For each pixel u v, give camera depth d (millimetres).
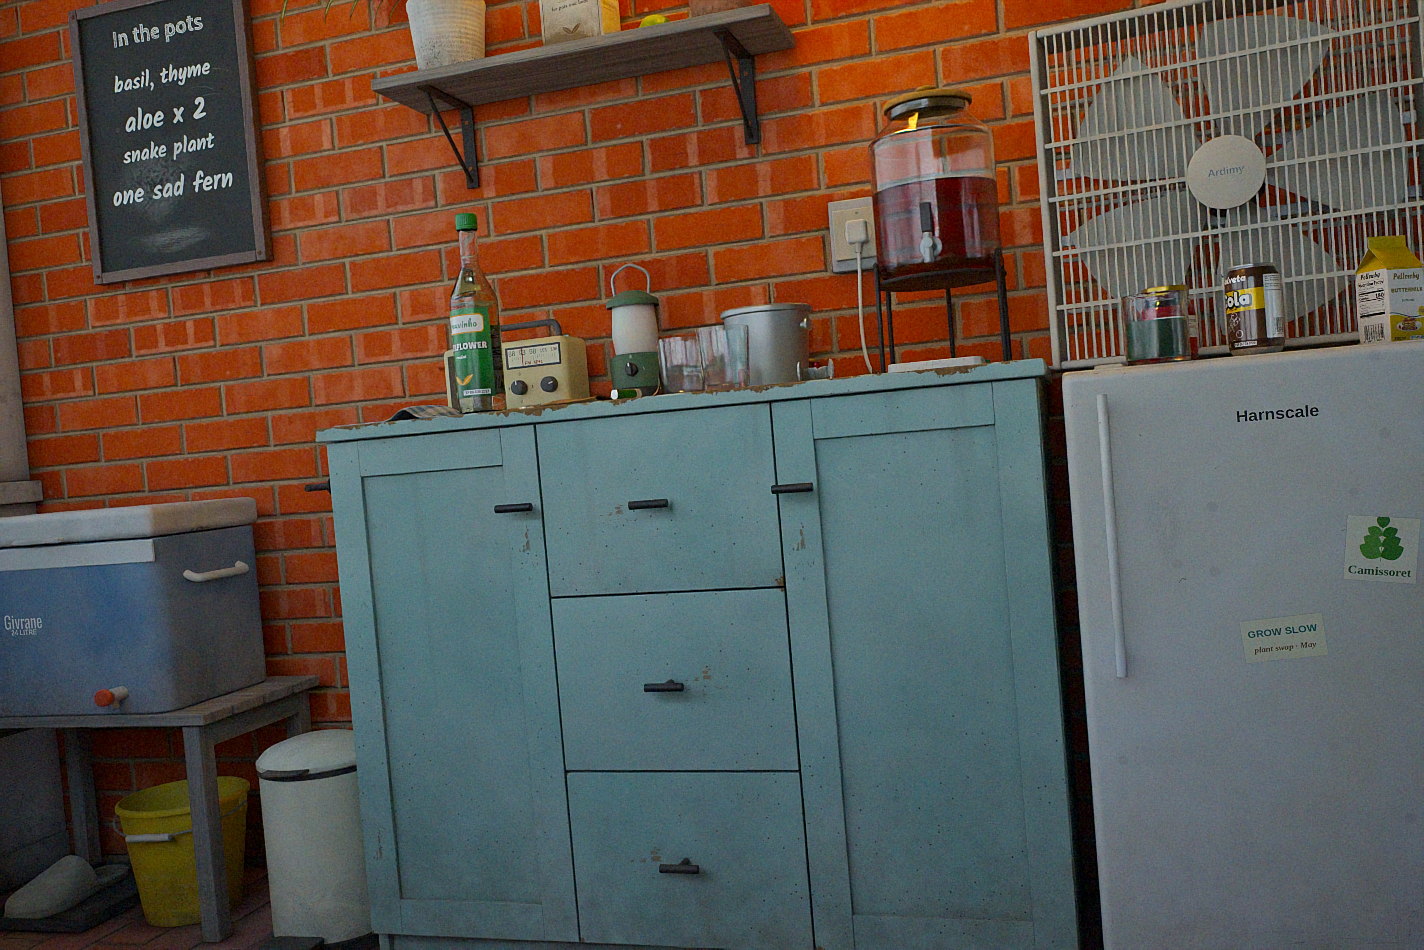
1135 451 1469
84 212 2518
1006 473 1561
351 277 2342
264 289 2400
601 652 1739
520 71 2068
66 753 2505
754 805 1684
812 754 1656
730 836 1697
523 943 1837
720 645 1687
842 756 1652
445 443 1795
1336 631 1415
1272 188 1863
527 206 2227
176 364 2475
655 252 2161
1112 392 1473
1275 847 1446
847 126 2048
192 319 2455
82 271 2527
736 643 1680
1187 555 1458
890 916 1638
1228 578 1446
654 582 1710
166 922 2175
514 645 1788
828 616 1644
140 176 2450
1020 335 1987
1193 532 1454
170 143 2424
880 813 1641
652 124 2148
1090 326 1955
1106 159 1764
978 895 1608
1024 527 1558
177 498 2487
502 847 1812
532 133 2216
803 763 1661
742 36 1984
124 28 2442
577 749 1759
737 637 1679
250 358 2419
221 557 2243
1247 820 1454
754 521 1663
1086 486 1487
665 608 1707
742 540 1669
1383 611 1399
